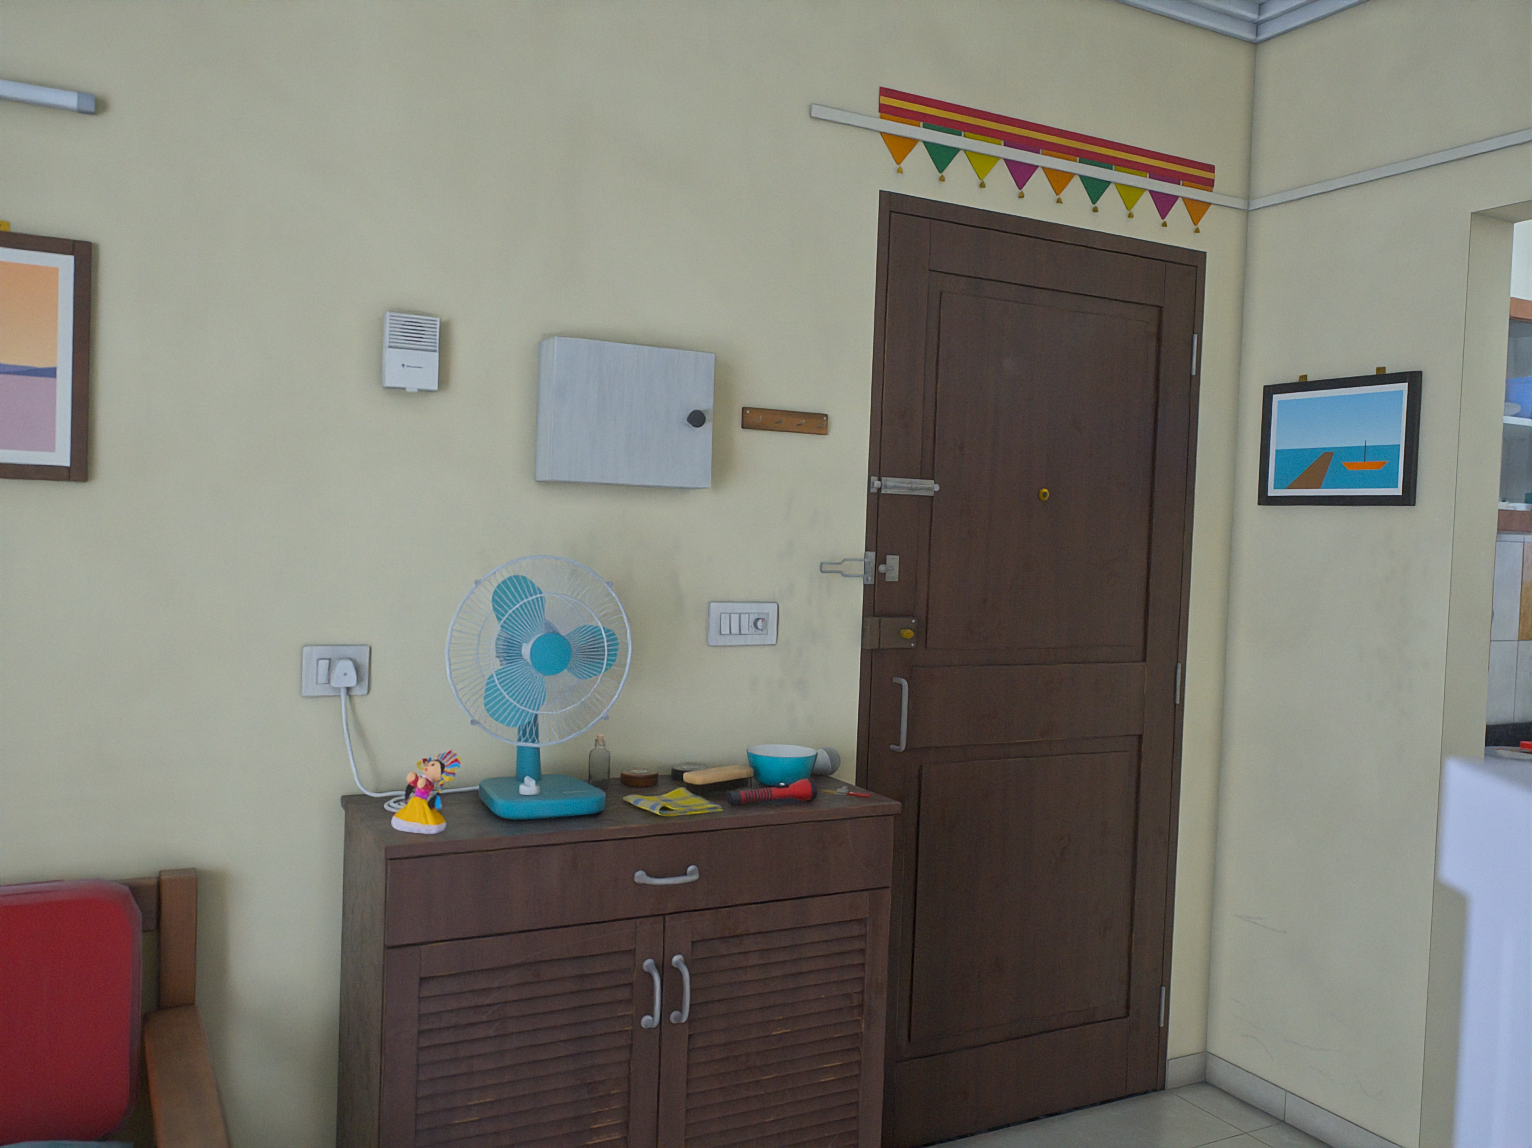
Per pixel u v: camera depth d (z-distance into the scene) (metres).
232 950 2.172
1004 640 2.940
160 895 2.041
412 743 2.301
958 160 2.810
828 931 2.306
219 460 2.126
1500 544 3.807
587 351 2.322
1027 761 2.990
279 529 2.176
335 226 2.196
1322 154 3.052
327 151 2.184
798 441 2.651
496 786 2.187
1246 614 3.227
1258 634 3.193
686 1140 2.192
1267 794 3.160
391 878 1.922
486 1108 2.016
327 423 2.205
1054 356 2.970
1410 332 2.841
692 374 2.424
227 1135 1.642
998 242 2.874
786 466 2.640
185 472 2.102
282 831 2.202
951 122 2.791
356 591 2.242
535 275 2.368
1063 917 3.066
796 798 2.316
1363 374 2.943
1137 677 3.139
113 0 2.021
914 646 2.785
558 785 2.215
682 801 2.256
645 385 2.379
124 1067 1.954
